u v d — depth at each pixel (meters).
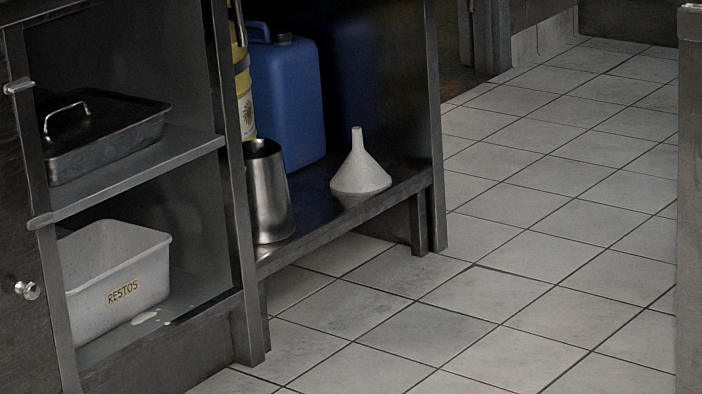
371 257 3.513
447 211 3.728
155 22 2.882
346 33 3.450
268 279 3.443
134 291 2.878
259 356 3.065
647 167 3.898
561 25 4.930
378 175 3.360
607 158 3.977
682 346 2.205
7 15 2.379
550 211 3.682
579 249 3.466
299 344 3.139
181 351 2.954
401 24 3.336
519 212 3.690
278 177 3.110
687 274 2.156
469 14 4.712
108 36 2.986
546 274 3.358
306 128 3.489
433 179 3.433
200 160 2.936
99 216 3.209
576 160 3.983
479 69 4.748
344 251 3.554
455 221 3.668
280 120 3.426
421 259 3.480
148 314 2.913
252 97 3.447
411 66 3.359
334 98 3.544
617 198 3.724
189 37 2.835
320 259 3.522
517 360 3.006
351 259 3.510
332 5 3.448
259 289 3.055
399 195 3.345
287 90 3.411
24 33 3.157
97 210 3.206
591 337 3.072
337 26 3.460
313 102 3.490
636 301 3.206
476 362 3.011
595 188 3.794
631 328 3.095
